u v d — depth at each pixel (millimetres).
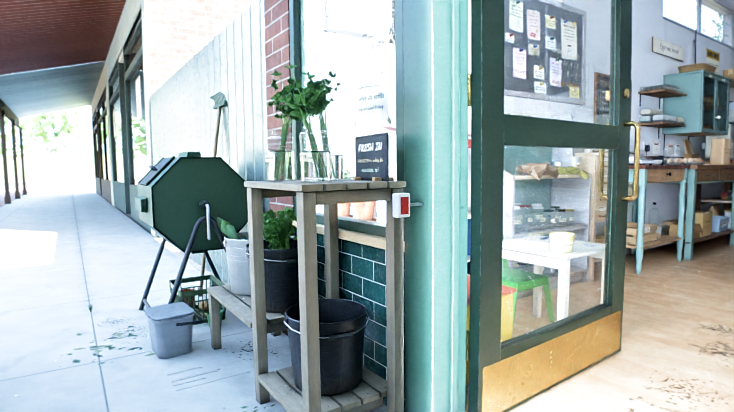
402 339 1474
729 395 1635
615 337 2006
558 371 1739
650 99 4428
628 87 1929
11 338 2298
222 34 3025
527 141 1526
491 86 1399
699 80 4281
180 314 2077
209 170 2402
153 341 2107
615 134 1885
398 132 1481
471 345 1473
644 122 4282
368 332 1708
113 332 2401
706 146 4944
